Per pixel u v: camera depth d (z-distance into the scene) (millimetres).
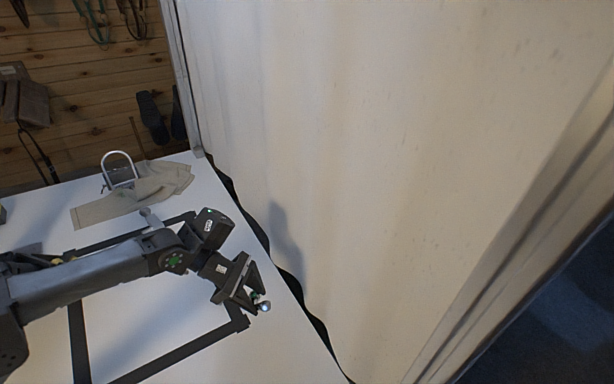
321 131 528
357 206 510
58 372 736
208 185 1247
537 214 218
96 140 2183
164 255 551
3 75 1725
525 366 1563
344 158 514
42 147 2039
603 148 183
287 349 797
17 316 439
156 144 2421
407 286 472
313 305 840
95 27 1796
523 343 1648
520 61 254
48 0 1665
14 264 676
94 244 1011
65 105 1972
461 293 300
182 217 1114
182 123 2198
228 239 1051
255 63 703
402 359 555
